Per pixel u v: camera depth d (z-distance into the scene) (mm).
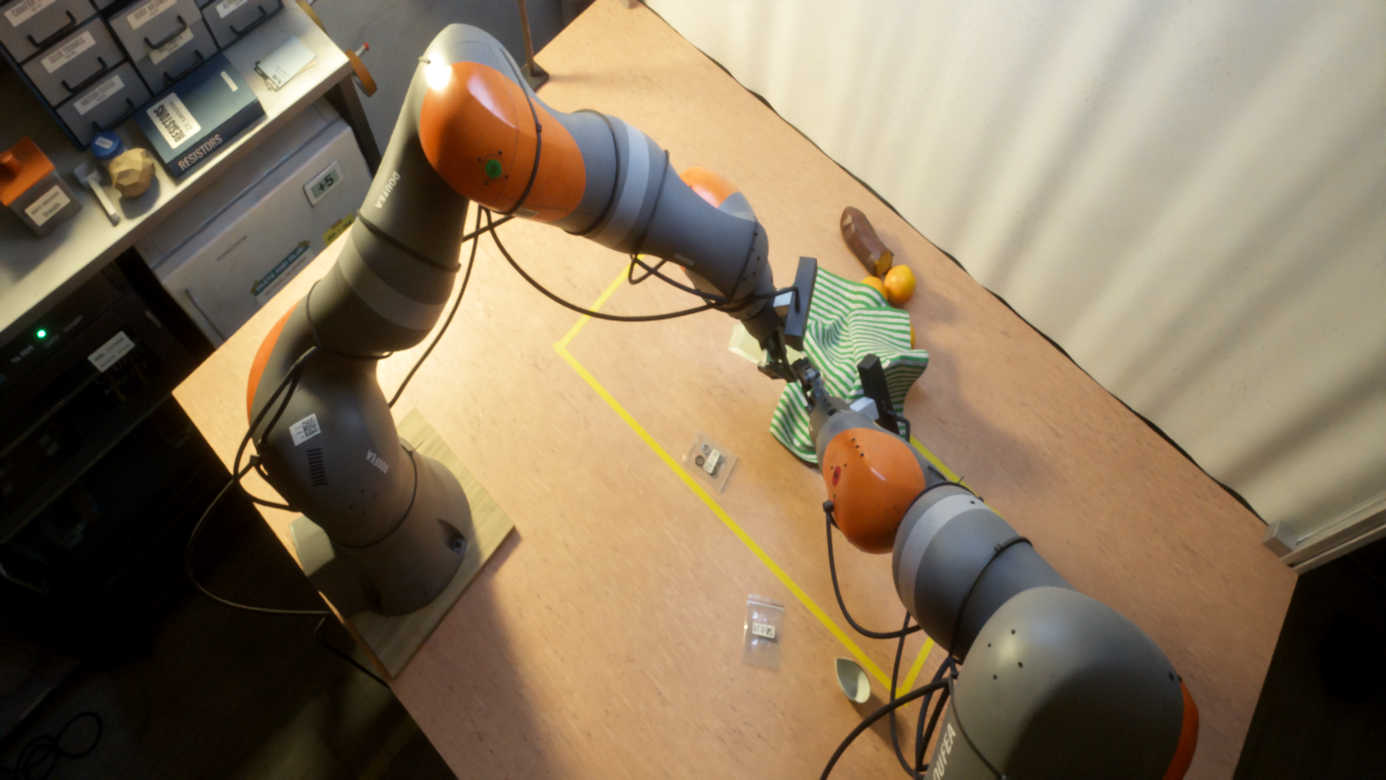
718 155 1714
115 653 1929
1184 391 1422
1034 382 1537
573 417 1441
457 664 1254
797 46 1611
